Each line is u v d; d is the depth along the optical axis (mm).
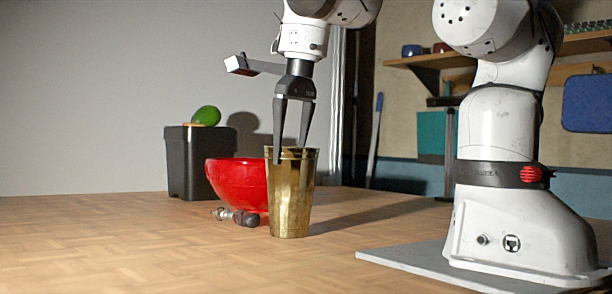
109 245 792
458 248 705
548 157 1823
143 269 656
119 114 1533
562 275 617
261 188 1154
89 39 1473
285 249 806
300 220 900
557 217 644
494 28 645
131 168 1560
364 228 1033
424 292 595
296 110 1951
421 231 1020
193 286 588
